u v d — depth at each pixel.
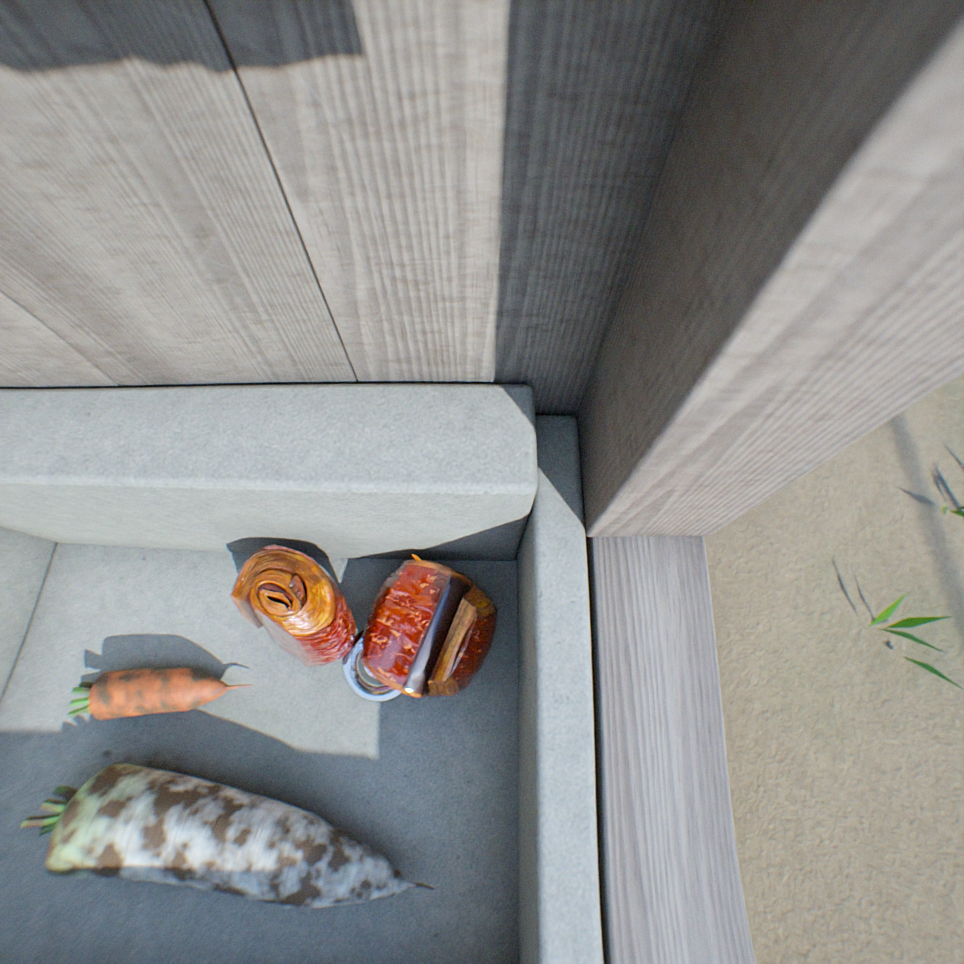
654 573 0.317
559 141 0.167
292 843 0.326
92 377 0.311
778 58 0.099
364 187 0.186
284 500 0.307
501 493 0.290
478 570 0.467
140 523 0.375
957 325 0.118
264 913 0.353
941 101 0.070
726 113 0.123
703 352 0.146
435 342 0.283
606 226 0.203
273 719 0.411
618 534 0.319
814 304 0.114
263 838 0.325
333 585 0.384
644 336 0.203
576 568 0.309
